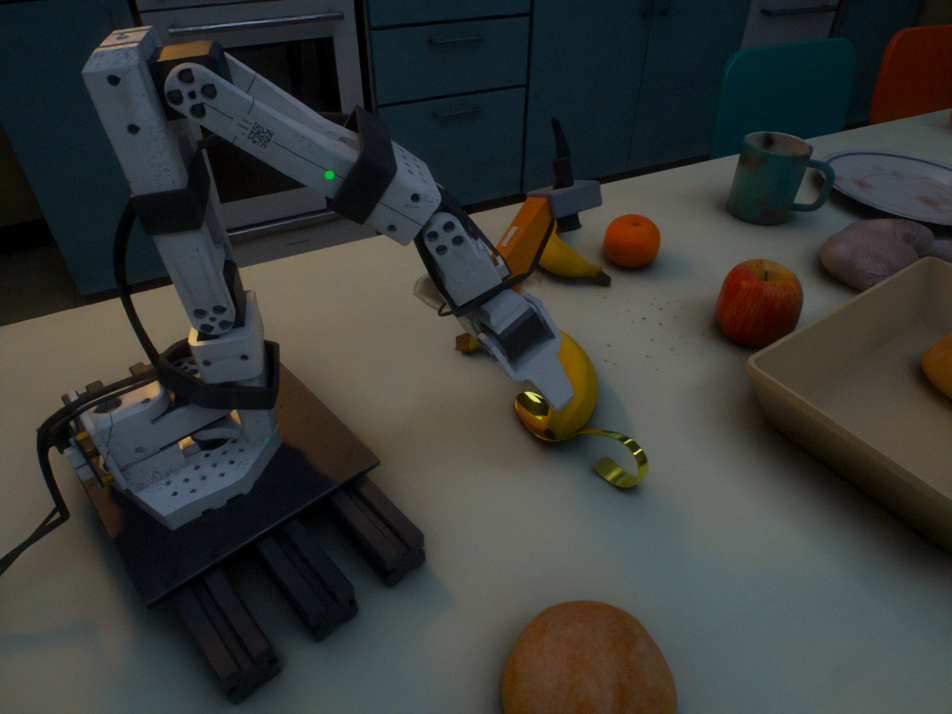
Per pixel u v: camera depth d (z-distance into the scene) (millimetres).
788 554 403
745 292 541
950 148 1003
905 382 533
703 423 496
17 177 2011
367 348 562
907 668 344
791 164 712
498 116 2066
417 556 382
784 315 536
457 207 342
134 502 381
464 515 423
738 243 728
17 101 1412
